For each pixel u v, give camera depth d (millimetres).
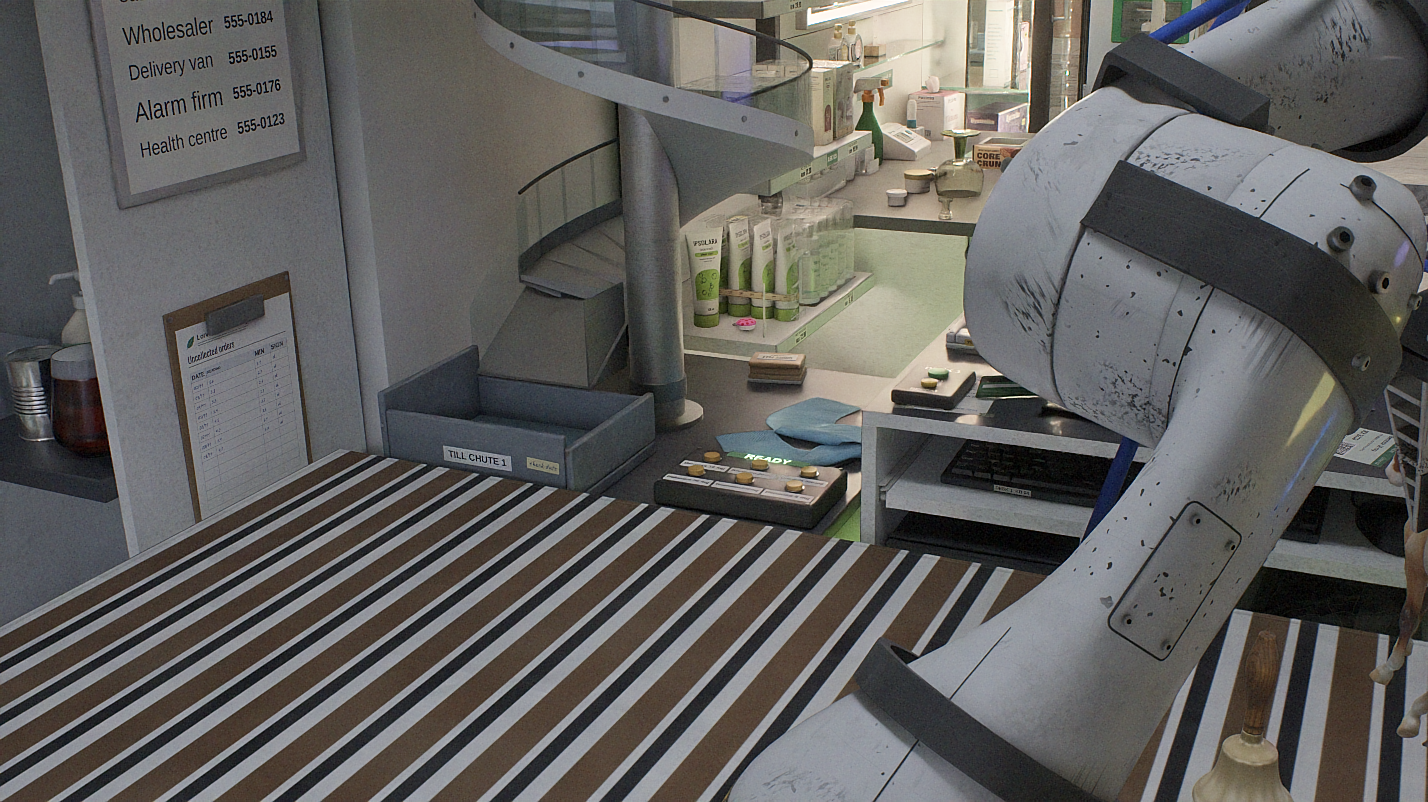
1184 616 353
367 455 1971
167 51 1680
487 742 1293
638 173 2071
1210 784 1170
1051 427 1657
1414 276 365
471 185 2218
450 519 1761
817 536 1688
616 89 1830
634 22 1997
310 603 1558
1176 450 346
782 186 2599
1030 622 354
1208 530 347
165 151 1697
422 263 2127
